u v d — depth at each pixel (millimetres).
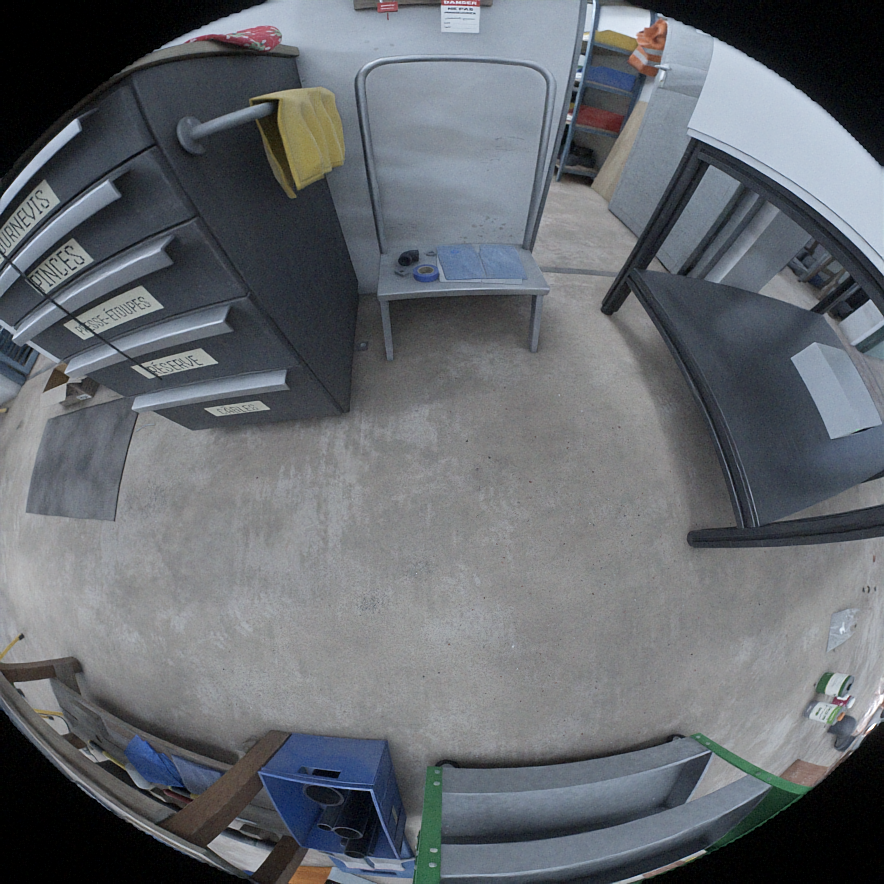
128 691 424
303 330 472
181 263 225
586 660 537
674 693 478
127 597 554
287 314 409
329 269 601
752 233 617
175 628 538
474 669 539
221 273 257
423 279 632
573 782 305
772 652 478
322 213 524
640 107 751
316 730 462
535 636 566
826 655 416
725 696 447
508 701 505
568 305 937
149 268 192
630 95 719
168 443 741
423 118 391
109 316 253
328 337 603
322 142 250
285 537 649
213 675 498
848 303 1026
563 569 624
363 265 831
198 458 724
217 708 458
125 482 690
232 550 632
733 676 471
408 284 639
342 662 540
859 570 523
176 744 372
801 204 182
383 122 392
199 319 299
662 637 545
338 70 236
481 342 864
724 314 646
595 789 327
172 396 457
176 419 591
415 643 563
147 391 452
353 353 850
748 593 566
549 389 802
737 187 522
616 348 866
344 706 495
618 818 254
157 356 364
